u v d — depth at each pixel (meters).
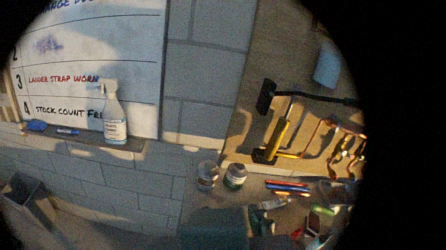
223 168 0.791
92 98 0.635
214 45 0.488
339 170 0.540
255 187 0.708
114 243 1.254
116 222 1.296
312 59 0.339
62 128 0.739
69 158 0.899
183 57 0.524
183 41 0.493
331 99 0.304
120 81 0.582
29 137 0.852
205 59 0.519
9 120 0.769
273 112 0.454
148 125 0.682
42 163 0.985
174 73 0.561
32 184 1.145
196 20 0.445
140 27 0.463
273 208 0.609
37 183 1.114
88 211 1.271
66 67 0.560
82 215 1.350
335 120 0.386
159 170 0.850
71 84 0.604
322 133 0.461
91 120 0.700
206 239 0.068
